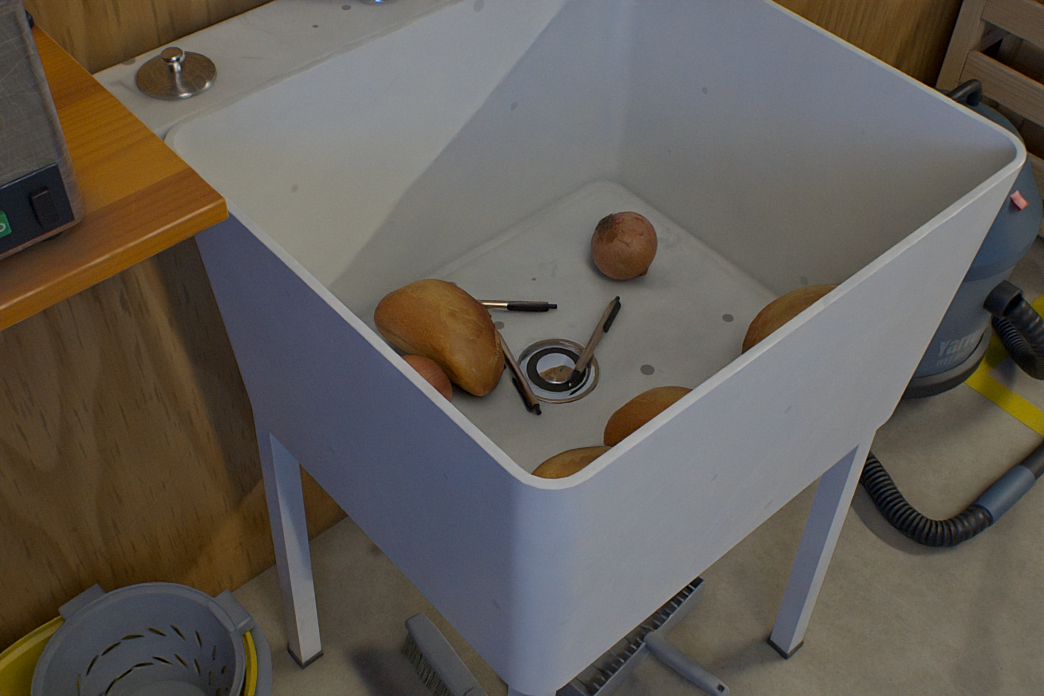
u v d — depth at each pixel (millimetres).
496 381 1192
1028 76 2252
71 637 1340
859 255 1216
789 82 1187
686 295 1335
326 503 1732
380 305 1222
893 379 1162
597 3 1289
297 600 1514
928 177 1112
